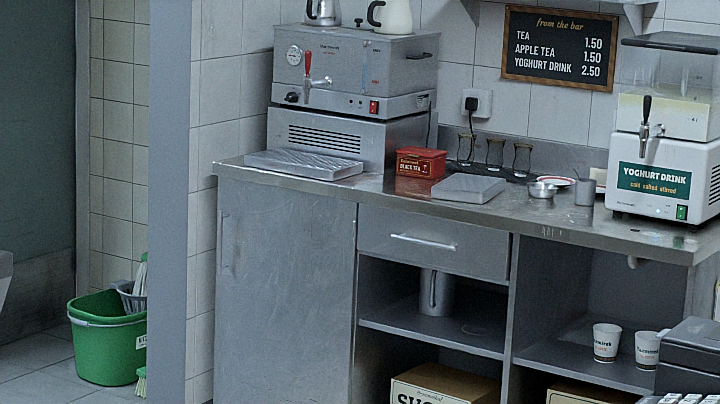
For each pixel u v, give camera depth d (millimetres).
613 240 3404
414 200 3702
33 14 4876
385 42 3925
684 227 3534
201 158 4101
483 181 3820
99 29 5024
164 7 3992
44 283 5152
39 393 4583
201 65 4028
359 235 3847
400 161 3993
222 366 4212
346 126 4037
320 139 4096
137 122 5001
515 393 3743
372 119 4038
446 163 4201
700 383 1936
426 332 3850
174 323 4188
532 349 3750
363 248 3848
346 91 4028
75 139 5177
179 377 4216
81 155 5162
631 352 3754
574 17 3986
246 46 4199
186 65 3985
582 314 4077
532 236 3665
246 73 4223
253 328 4118
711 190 3528
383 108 3968
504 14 4121
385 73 3943
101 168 5140
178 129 4044
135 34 4933
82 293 5288
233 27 4128
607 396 3702
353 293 3900
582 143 4056
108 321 4577
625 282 4023
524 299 3689
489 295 4228
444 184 3752
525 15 4070
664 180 3523
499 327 3925
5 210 4911
